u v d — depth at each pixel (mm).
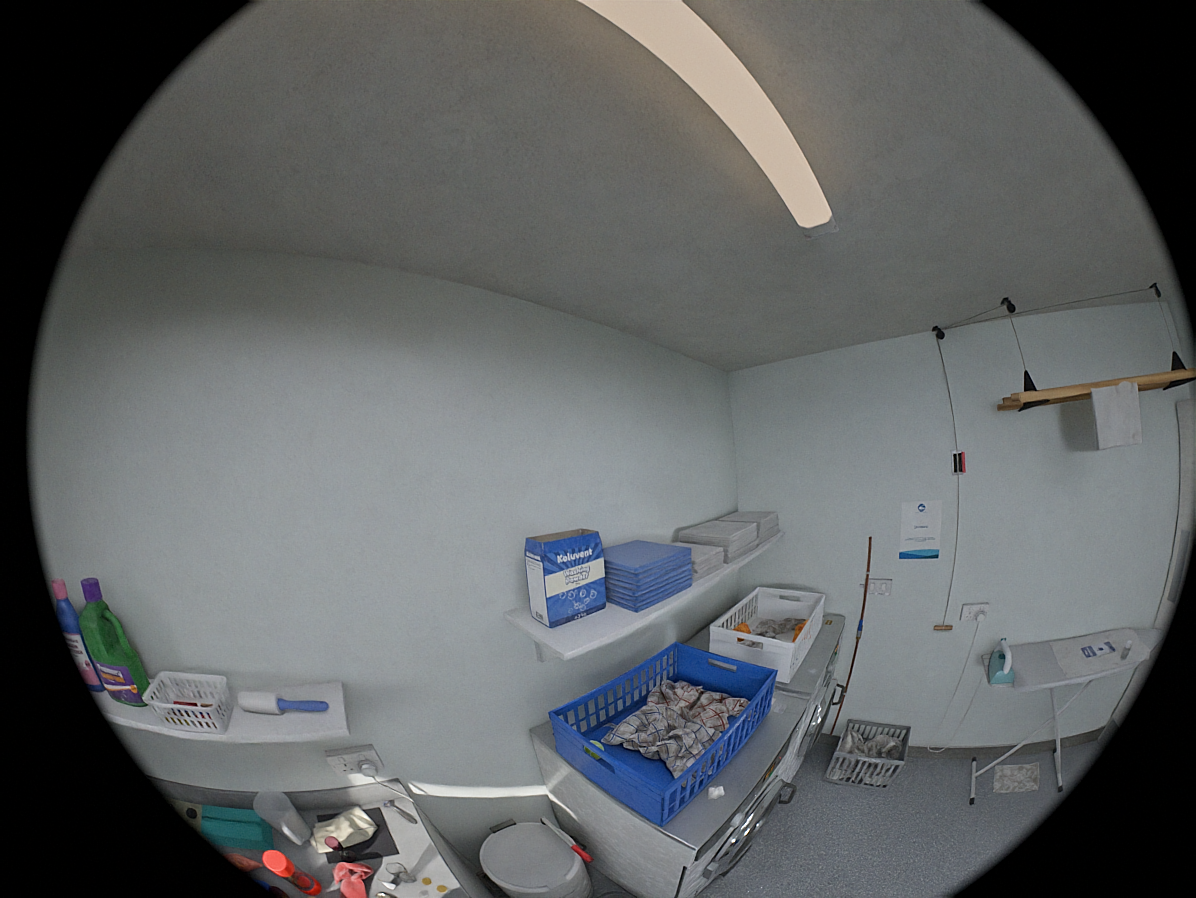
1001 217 283
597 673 977
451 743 574
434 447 731
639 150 412
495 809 558
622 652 1071
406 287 690
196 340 298
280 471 462
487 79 232
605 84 270
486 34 152
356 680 473
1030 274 393
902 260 612
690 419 1524
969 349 884
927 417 1065
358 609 534
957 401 950
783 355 1541
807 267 751
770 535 1442
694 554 1072
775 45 162
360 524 580
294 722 251
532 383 950
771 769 514
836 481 1397
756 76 228
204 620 243
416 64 168
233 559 344
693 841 290
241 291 373
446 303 772
